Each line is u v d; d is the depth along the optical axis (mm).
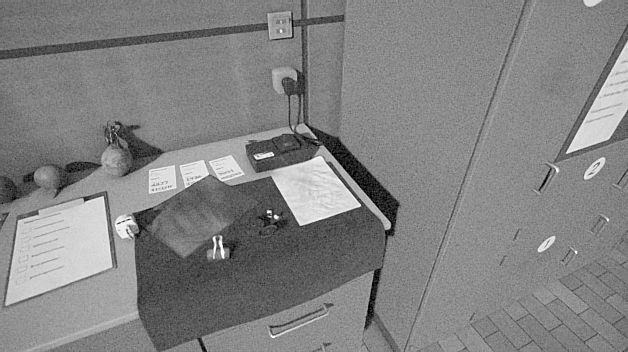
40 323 716
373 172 1305
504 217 1073
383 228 943
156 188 1062
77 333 701
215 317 828
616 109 973
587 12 684
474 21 730
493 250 1189
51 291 773
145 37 996
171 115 1158
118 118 1093
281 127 1369
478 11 715
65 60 948
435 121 919
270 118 1324
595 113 935
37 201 1012
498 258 1253
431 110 923
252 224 919
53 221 943
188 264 836
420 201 1075
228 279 802
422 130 978
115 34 962
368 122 1243
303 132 1336
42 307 744
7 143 1004
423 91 932
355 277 986
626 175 1313
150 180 1093
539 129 861
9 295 762
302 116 1381
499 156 856
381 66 1080
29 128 1006
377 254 976
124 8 937
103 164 1057
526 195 1047
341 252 901
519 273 1458
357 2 1111
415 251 1177
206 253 863
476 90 771
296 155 1147
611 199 1402
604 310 1761
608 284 1884
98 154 1131
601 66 814
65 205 984
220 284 795
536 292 1841
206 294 784
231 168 1147
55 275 805
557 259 1570
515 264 1371
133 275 811
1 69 902
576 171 1101
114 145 1068
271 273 833
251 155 1124
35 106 981
